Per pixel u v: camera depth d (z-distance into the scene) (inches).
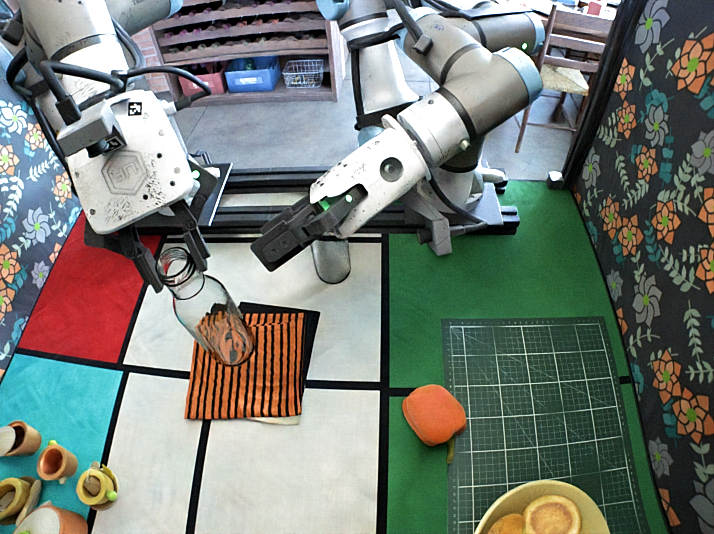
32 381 23.20
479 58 13.35
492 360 23.24
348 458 20.45
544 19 67.16
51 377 23.43
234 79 97.73
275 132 93.90
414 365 23.52
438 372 23.16
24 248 26.19
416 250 28.61
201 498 19.11
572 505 14.93
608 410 20.52
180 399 22.69
